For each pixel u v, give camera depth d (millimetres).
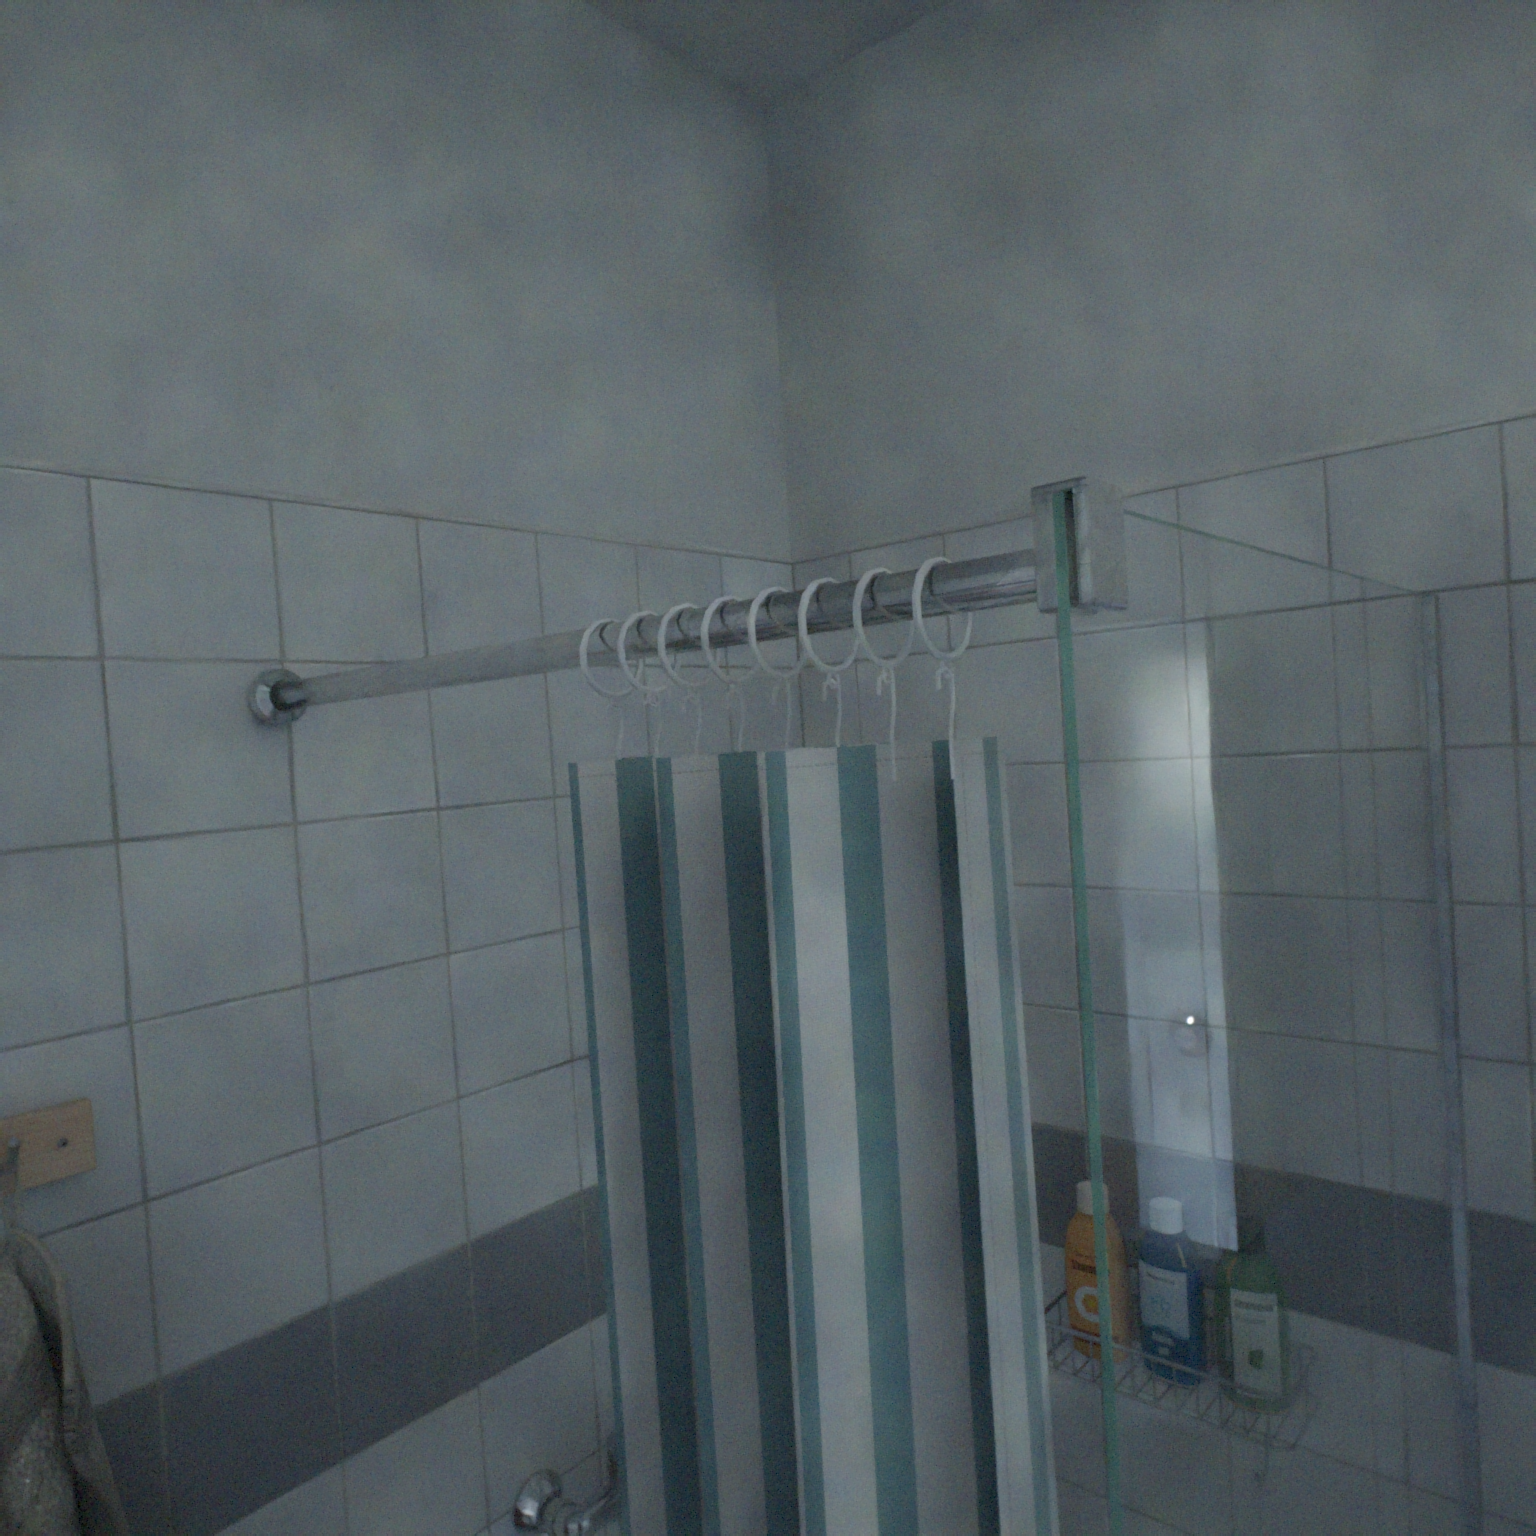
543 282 1265
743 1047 586
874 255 1463
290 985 1012
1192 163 1190
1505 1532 1071
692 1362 643
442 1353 1117
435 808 1132
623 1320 614
